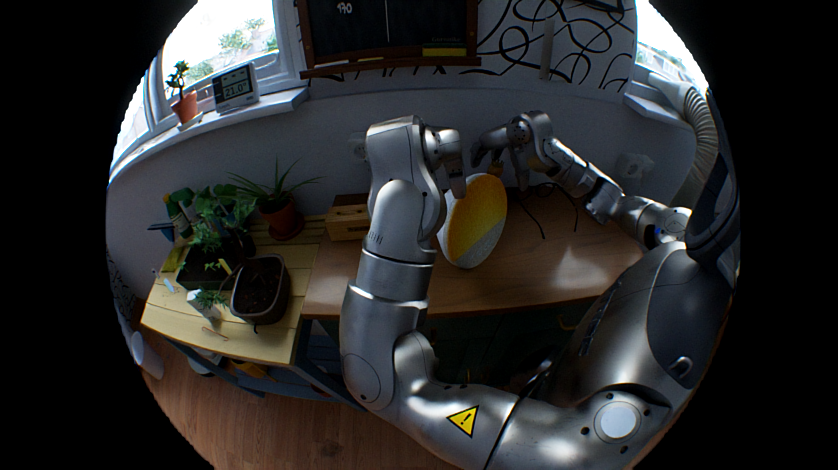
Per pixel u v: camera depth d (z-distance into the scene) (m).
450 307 0.456
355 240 0.579
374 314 0.181
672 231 0.224
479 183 0.433
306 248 0.646
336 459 0.829
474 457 0.125
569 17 0.408
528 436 0.119
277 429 0.897
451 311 0.451
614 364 0.145
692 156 0.607
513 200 0.663
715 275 0.097
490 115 0.572
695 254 0.109
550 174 0.429
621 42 0.422
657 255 0.204
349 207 0.571
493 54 0.488
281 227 0.647
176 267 0.586
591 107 0.543
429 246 0.227
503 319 0.511
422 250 0.189
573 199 0.663
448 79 0.532
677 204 0.526
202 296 0.319
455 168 0.343
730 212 0.067
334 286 0.493
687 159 0.619
